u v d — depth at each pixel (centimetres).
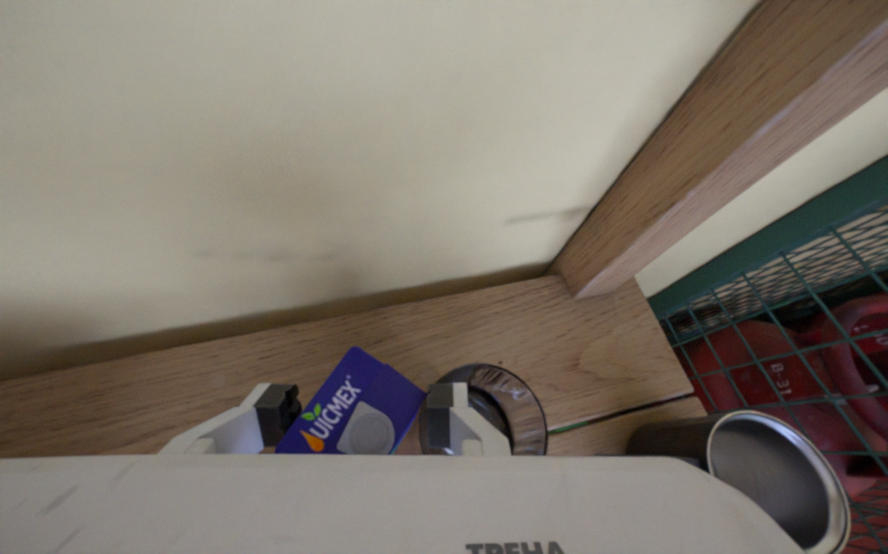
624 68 17.6
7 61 11.9
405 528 7.6
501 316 32.7
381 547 7.2
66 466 9.7
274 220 21.5
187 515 8.1
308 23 12.7
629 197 24.8
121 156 15.5
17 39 11.5
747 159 18.4
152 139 15.2
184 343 34.0
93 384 27.7
